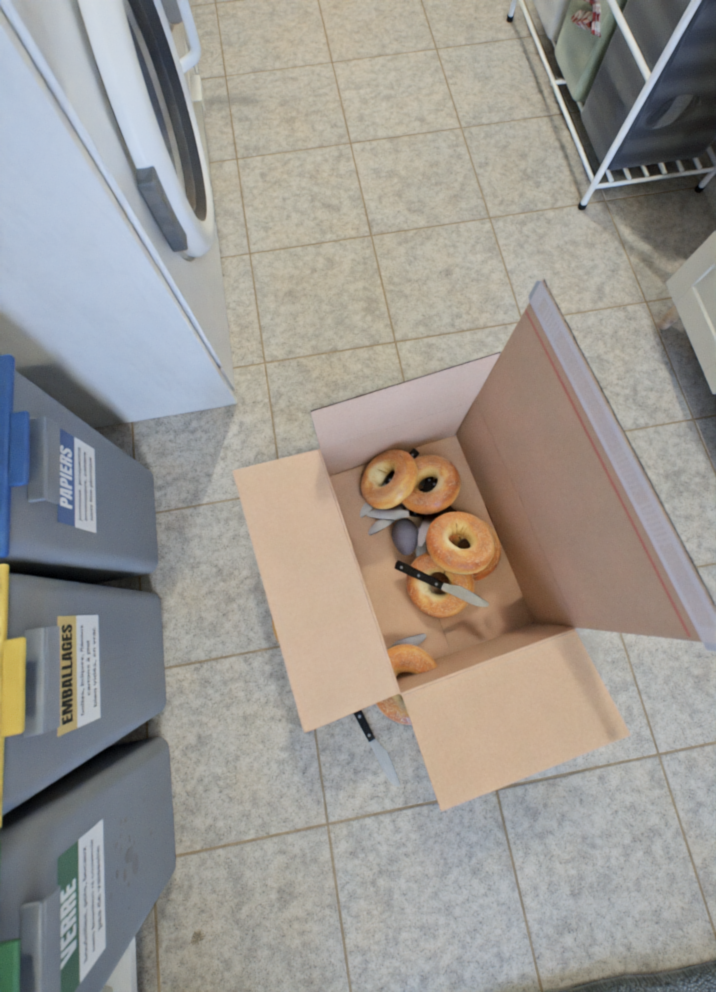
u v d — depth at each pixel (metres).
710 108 1.024
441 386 0.739
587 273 1.153
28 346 0.734
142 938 0.786
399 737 0.870
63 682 0.583
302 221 1.196
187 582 0.947
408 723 0.800
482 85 1.328
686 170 1.242
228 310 1.123
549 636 0.746
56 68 0.435
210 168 1.244
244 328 1.110
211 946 0.783
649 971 0.774
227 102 1.309
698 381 1.072
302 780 0.850
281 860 0.817
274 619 0.715
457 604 0.864
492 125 1.286
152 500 0.975
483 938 0.786
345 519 0.976
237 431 1.038
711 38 0.878
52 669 0.533
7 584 0.510
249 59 1.356
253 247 1.174
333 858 0.818
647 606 0.537
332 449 0.849
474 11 1.412
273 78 1.335
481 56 1.359
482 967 0.775
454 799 0.652
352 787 0.847
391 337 1.103
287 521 0.769
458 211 1.205
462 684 0.718
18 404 0.585
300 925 0.791
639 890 0.805
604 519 0.566
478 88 1.324
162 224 0.654
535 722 0.688
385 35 1.383
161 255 0.660
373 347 1.096
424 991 0.767
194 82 1.143
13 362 0.584
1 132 0.435
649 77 0.911
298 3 1.421
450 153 1.258
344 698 0.697
